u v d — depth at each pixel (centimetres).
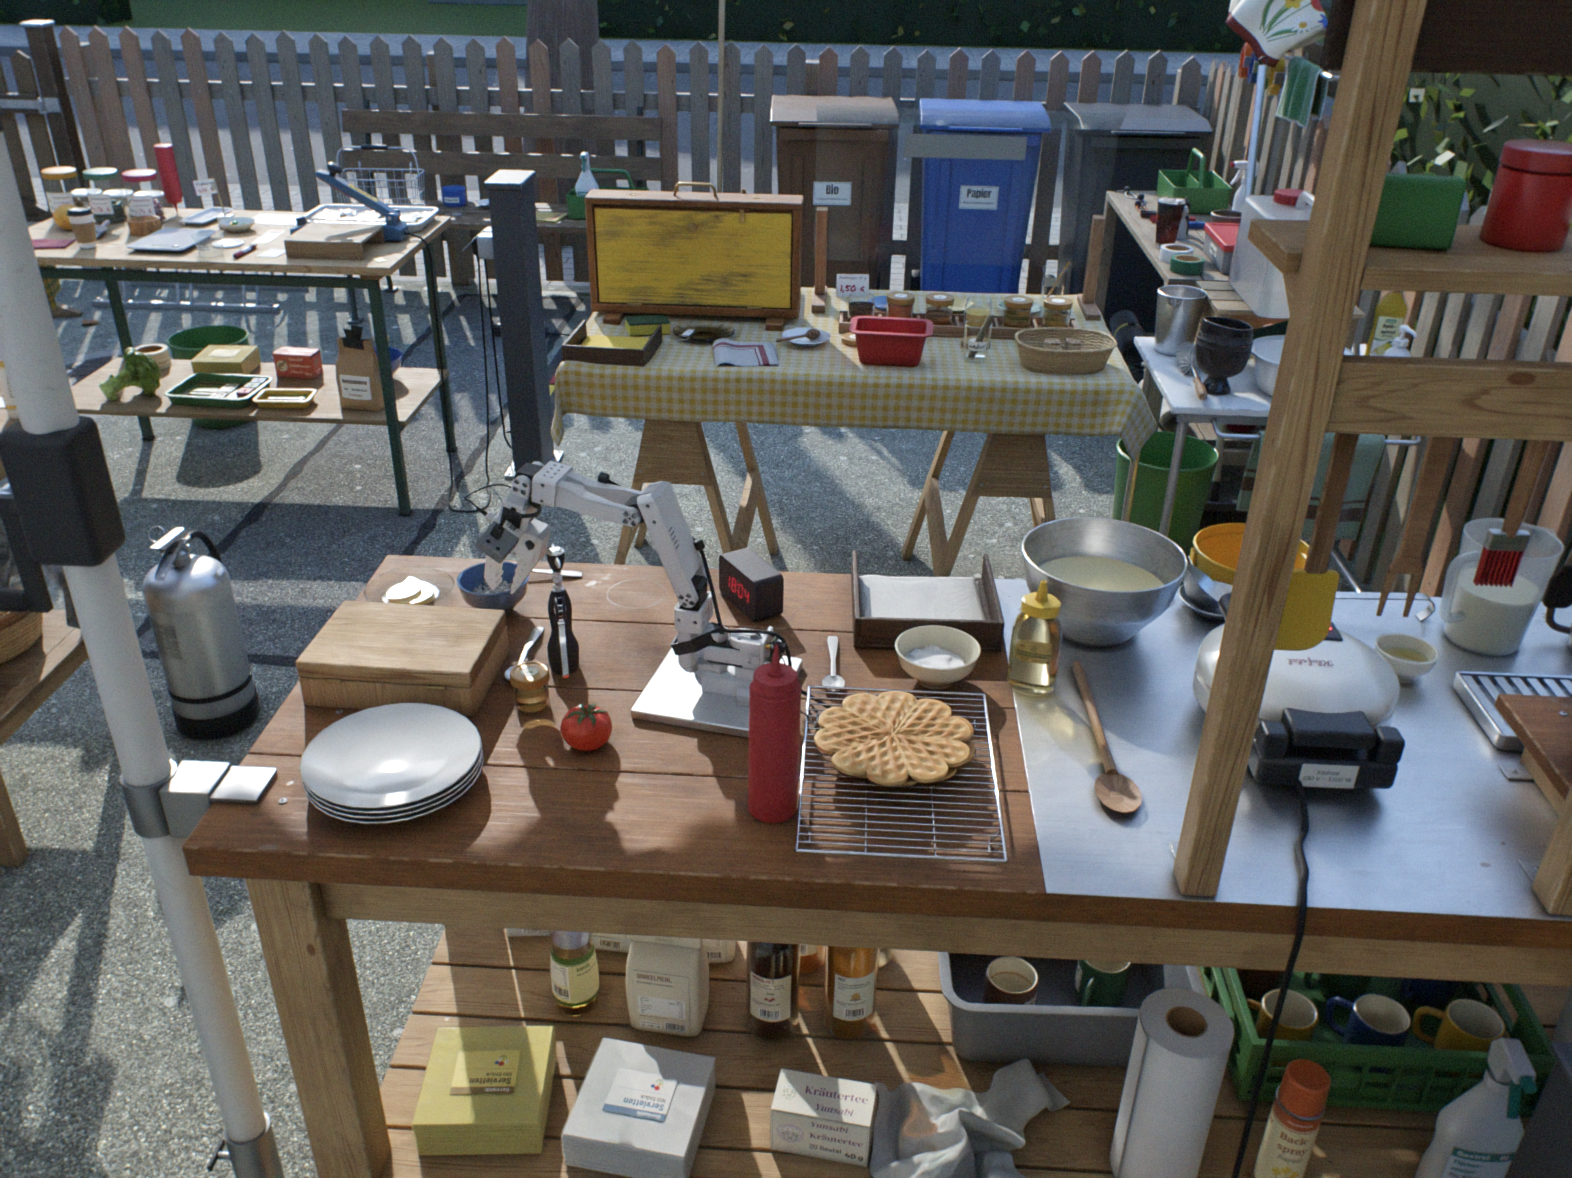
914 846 135.1
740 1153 169.8
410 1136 171.3
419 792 136.4
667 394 296.6
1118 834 137.1
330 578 365.0
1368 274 98.4
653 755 148.1
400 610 163.5
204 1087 213.9
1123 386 289.7
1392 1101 175.6
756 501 364.8
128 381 399.0
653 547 384.7
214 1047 159.2
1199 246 416.1
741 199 313.6
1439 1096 175.3
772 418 298.4
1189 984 180.1
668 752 148.7
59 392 119.3
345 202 570.7
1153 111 519.1
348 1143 159.3
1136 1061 158.0
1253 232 110.4
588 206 314.2
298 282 366.6
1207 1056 152.1
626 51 557.3
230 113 579.9
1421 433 105.1
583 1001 188.0
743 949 201.7
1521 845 136.5
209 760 291.1
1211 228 399.7
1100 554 178.5
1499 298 293.8
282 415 390.9
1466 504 304.8
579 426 466.0
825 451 449.5
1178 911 129.4
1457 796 143.6
